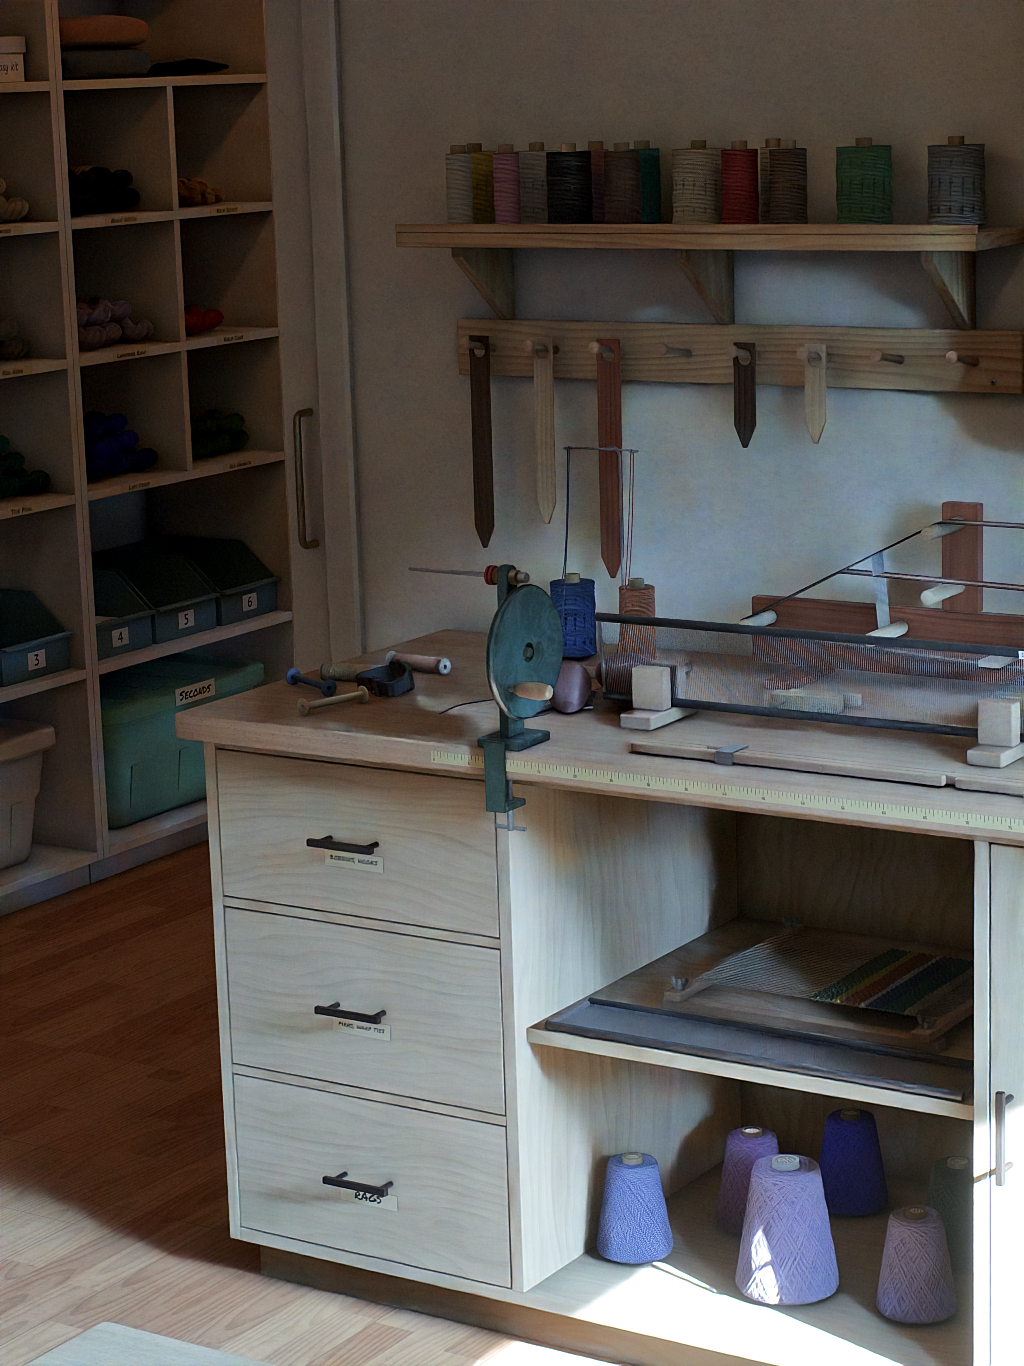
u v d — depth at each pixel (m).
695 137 3.977
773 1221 3.656
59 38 5.690
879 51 3.810
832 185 3.881
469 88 4.155
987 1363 3.399
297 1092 3.888
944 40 3.759
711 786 3.401
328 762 3.758
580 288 4.119
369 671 3.924
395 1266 3.853
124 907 5.856
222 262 6.390
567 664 3.746
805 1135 4.154
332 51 4.252
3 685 5.761
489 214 4.109
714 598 4.095
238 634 6.313
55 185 5.718
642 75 4.003
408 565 4.367
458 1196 3.774
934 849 3.959
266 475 6.434
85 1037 5.074
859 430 3.927
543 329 4.143
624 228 3.879
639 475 4.123
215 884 3.897
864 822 3.354
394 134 4.238
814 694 3.702
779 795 3.355
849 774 3.361
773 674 3.937
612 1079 3.889
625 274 4.075
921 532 3.690
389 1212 3.841
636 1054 3.613
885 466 3.916
